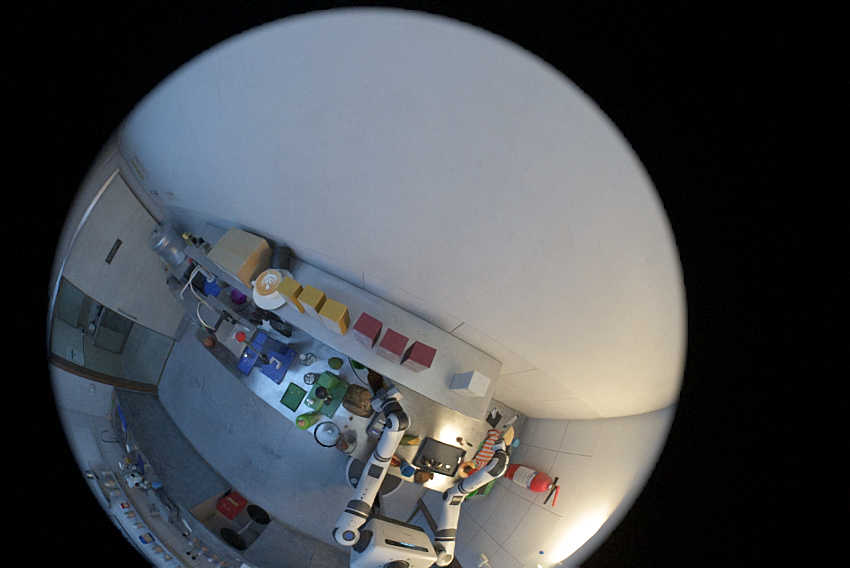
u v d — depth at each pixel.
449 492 0.639
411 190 0.243
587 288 0.173
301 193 0.347
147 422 1.126
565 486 0.354
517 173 0.134
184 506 0.647
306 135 0.206
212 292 1.345
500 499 0.692
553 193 0.120
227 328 1.034
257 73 0.075
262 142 0.232
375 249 0.418
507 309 0.347
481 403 0.515
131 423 0.855
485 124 0.103
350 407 0.913
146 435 0.964
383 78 0.093
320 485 1.550
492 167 0.148
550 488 0.395
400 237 0.348
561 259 0.181
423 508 1.306
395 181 0.241
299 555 0.913
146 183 0.545
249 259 0.544
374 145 0.195
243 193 0.415
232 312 1.023
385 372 0.547
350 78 0.099
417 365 0.465
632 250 0.063
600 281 0.144
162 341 1.970
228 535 0.764
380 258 0.440
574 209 0.113
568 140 0.051
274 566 0.628
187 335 2.007
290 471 1.586
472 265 0.311
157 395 1.690
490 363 0.552
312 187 0.320
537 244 0.194
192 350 1.947
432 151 0.171
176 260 1.192
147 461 0.701
